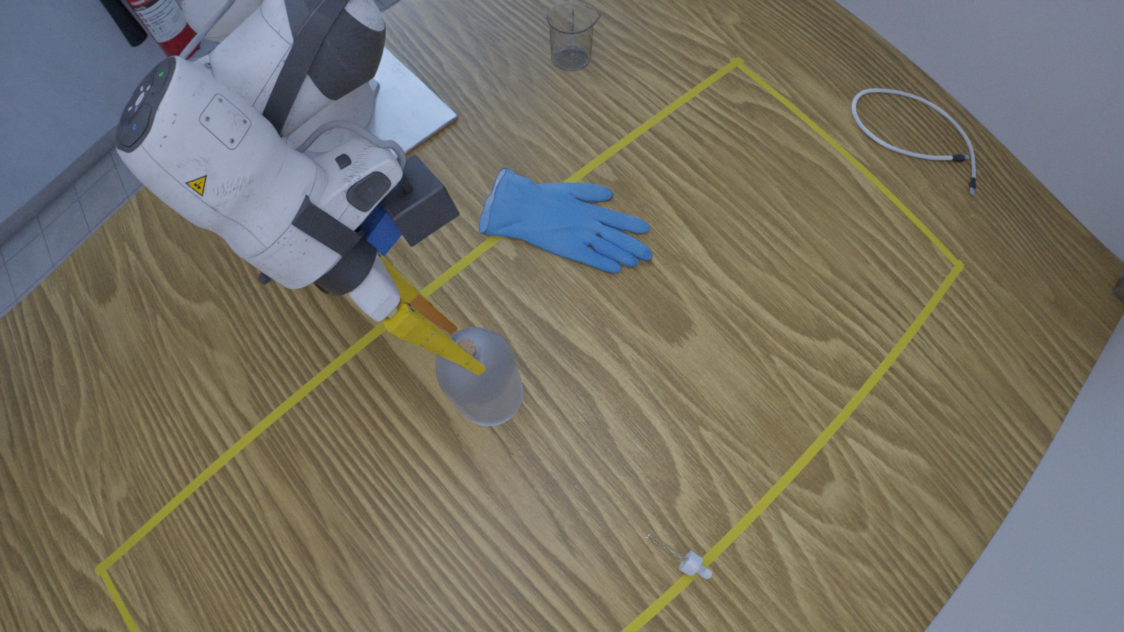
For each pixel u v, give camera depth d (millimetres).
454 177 851
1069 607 454
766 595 649
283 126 406
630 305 780
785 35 952
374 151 411
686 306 778
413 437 724
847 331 763
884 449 706
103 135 1811
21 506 680
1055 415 709
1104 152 725
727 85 908
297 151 396
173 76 298
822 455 707
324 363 758
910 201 834
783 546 670
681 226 819
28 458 706
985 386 729
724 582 657
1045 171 832
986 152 872
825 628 630
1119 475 529
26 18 1354
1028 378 731
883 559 656
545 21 960
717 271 795
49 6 1372
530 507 694
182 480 702
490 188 844
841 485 692
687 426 724
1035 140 814
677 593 655
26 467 701
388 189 414
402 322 455
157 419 730
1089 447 607
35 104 1528
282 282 414
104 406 736
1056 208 834
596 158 859
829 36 955
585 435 723
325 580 662
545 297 785
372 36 383
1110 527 487
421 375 751
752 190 839
